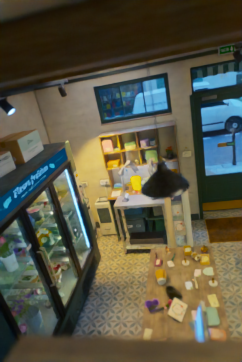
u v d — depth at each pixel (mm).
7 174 2677
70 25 937
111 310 3440
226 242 4236
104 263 4328
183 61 3895
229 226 4601
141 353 648
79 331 3241
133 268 4089
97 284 3919
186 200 2845
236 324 2945
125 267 4144
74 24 934
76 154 4788
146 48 932
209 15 864
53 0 845
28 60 1009
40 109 4530
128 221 4700
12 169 2756
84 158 4798
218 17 863
